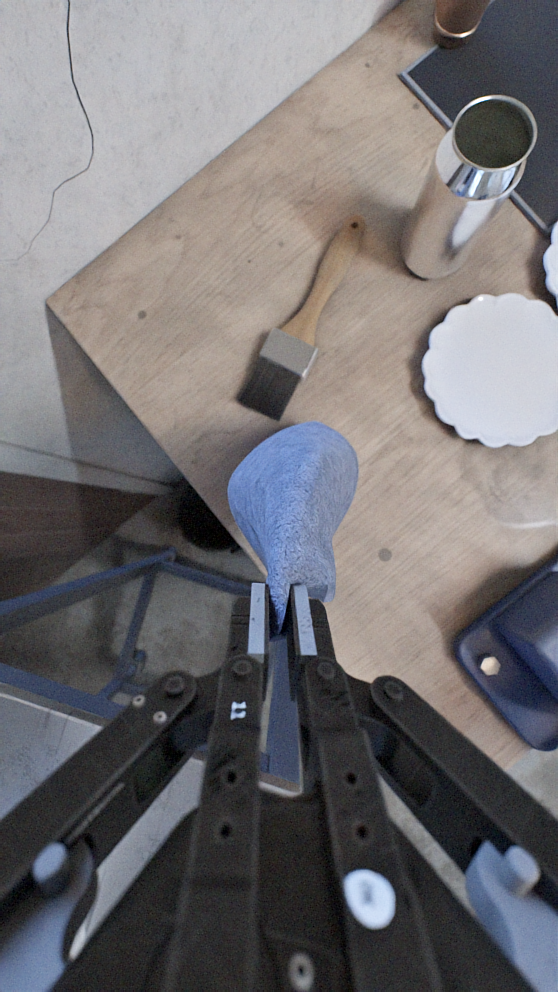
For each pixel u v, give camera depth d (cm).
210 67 31.3
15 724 33.8
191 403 37.2
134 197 36.1
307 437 26.5
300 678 11.2
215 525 126.4
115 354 37.7
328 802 7.3
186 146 35.4
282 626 13.8
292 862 6.9
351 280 36.8
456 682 35.1
